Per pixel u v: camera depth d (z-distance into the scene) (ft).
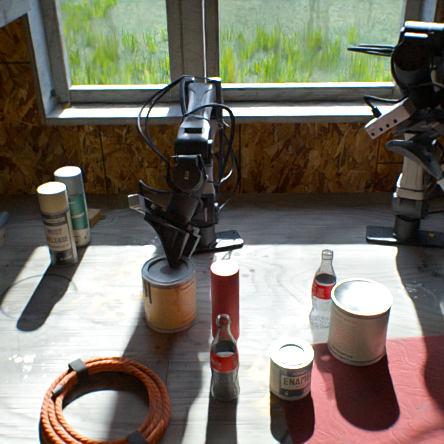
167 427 3.202
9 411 3.315
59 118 5.322
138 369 3.511
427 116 3.068
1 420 3.259
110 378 3.533
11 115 5.356
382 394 3.387
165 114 5.351
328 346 3.722
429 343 3.760
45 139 5.470
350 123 5.364
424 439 3.105
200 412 3.292
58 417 3.172
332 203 5.490
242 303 4.164
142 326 3.956
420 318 3.993
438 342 3.767
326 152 5.509
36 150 5.527
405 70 3.072
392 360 3.632
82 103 5.666
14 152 5.539
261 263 4.612
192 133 4.098
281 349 3.371
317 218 5.240
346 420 3.223
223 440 3.121
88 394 3.421
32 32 5.004
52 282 4.420
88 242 4.895
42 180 5.684
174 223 3.916
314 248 4.798
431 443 3.082
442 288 4.292
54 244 4.491
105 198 5.646
